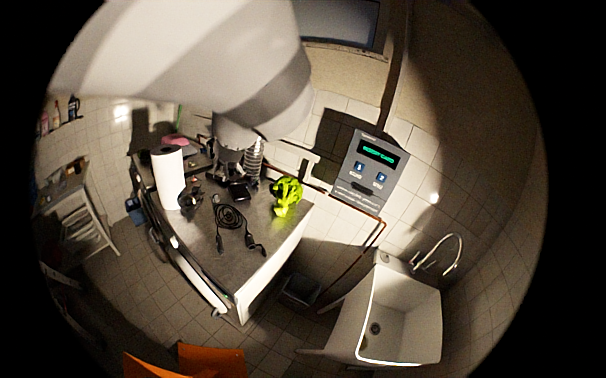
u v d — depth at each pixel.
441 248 0.506
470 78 0.179
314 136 0.700
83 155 0.464
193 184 0.653
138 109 0.924
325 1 0.379
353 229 0.767
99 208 0.774
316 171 0.763
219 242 0.418
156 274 0.881
